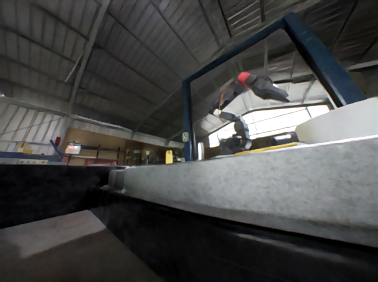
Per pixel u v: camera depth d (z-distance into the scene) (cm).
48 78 308.2
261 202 12.8
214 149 883.1
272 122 686.6
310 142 17.6
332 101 158.1
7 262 56.5
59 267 54.5
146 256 16.9
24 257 60.6
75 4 208.4
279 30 289.4
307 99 559.3
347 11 222.7
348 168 9.1
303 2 221.4
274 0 233.2
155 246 16.2
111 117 520.7
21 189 32.1
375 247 5.9
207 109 670.1
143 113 548.0
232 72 463.5
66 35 244.6
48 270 52.4
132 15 246.7
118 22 246.8
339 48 297.8
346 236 7.1
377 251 5.9
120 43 287.9
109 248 70.3
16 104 322.7
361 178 8.6
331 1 214.3
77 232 89.8
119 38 278.5
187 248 12.9
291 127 611.4
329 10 229.7
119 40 281.6
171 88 470.4
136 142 632.5
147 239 17.6
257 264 8.6
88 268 54.3
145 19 259.2
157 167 27.1
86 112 454.1
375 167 8.2
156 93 472.6
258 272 8.4
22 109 334.4
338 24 247.7
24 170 33.5
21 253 63.7
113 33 265.6
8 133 302.4
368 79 371.2
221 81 503.5
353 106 12.8
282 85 498.6
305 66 379.3
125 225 22.9
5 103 309.1
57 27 229.1
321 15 239.5
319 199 9.9
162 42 313.3
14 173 31.8
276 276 7.7
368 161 8.5
